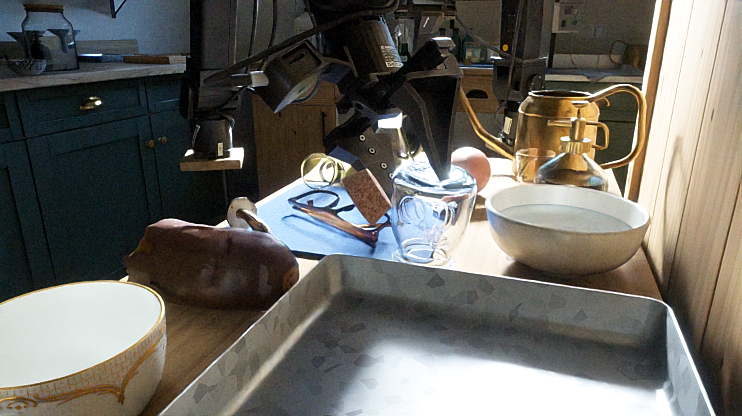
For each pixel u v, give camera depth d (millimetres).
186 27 3044
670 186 581
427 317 374
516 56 826
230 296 351
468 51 2425
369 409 283
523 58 803
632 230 396
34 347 297
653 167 682
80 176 1810
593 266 402
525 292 362
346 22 427
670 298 530
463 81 2326
